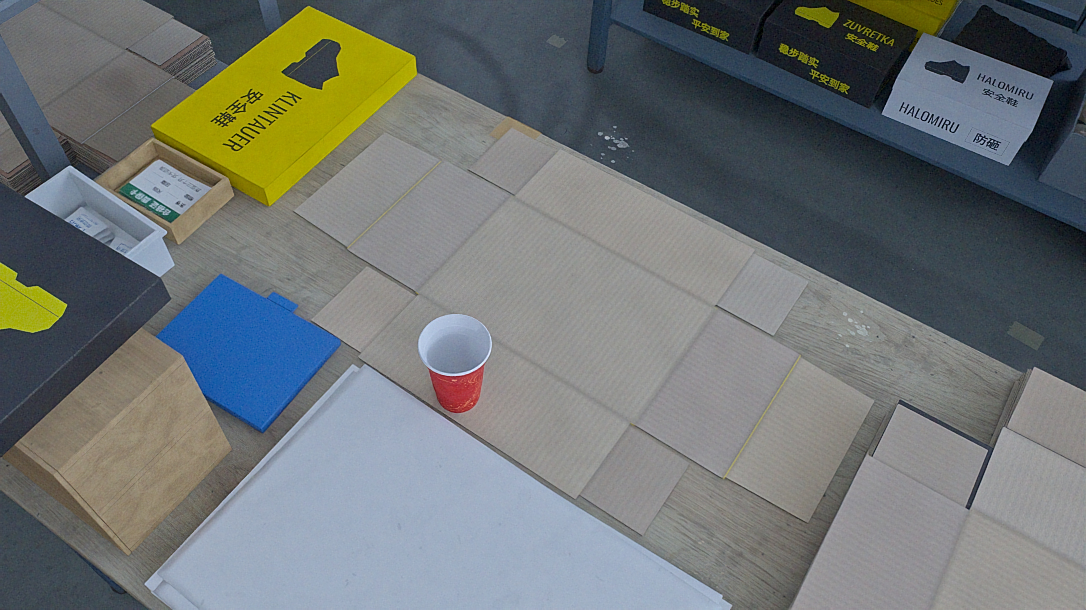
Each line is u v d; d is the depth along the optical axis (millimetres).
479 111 1352
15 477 990
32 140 1217
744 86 2613
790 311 1161
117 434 832
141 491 908
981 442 1017
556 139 2458
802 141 2491
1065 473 996
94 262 875
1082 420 1036
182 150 1257
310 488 972
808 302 1171
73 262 874
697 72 2640
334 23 1403
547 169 1287
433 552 936
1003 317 2169
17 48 1618
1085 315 2182
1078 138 2056
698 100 2570
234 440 1026
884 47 2267
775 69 2385
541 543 947
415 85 1380
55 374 804
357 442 1005
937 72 2219
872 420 1073
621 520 987
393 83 1349
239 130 1262
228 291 1129
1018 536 952
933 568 928
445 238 1206
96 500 853
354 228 1210
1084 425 1032
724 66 2384
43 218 903
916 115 2248
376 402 1035
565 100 2549
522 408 1062
